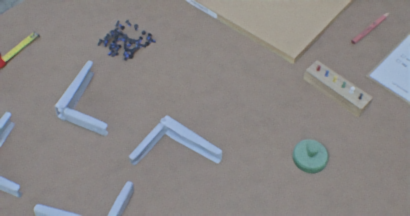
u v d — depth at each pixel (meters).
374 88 1.150
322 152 1.025
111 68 1.161
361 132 1.079
